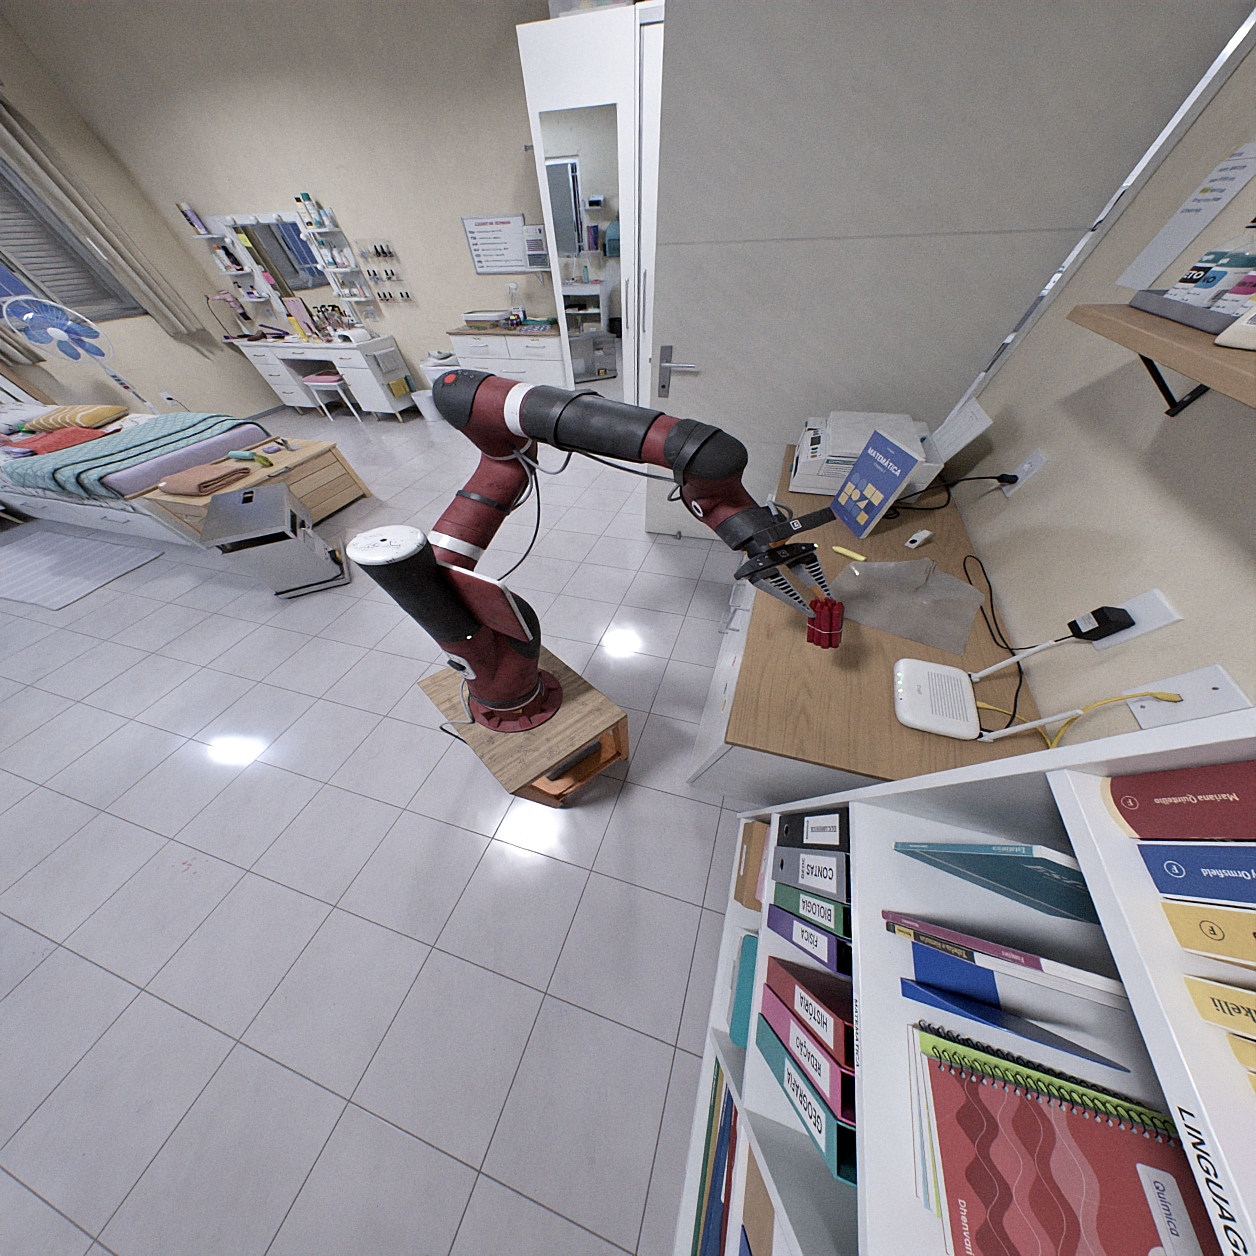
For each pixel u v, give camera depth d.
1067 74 0.799
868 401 1.411
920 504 1.164
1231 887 0.208
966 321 1.161
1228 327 0.424
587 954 0.990
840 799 0.597
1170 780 0.242
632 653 1.669
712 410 1.579
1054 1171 0.323
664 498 2.044
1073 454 0.804
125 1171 0.784
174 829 1.236
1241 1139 0.174
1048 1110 0.344
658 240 1.173
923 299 1.142
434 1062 0.871
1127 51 0.764
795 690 0.729
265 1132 0.811
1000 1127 0.339
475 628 0.579
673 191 1.077
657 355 1.451
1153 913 0.229
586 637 1.743
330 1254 0.712
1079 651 0.659
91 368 2.955
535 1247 0.709
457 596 0.515
